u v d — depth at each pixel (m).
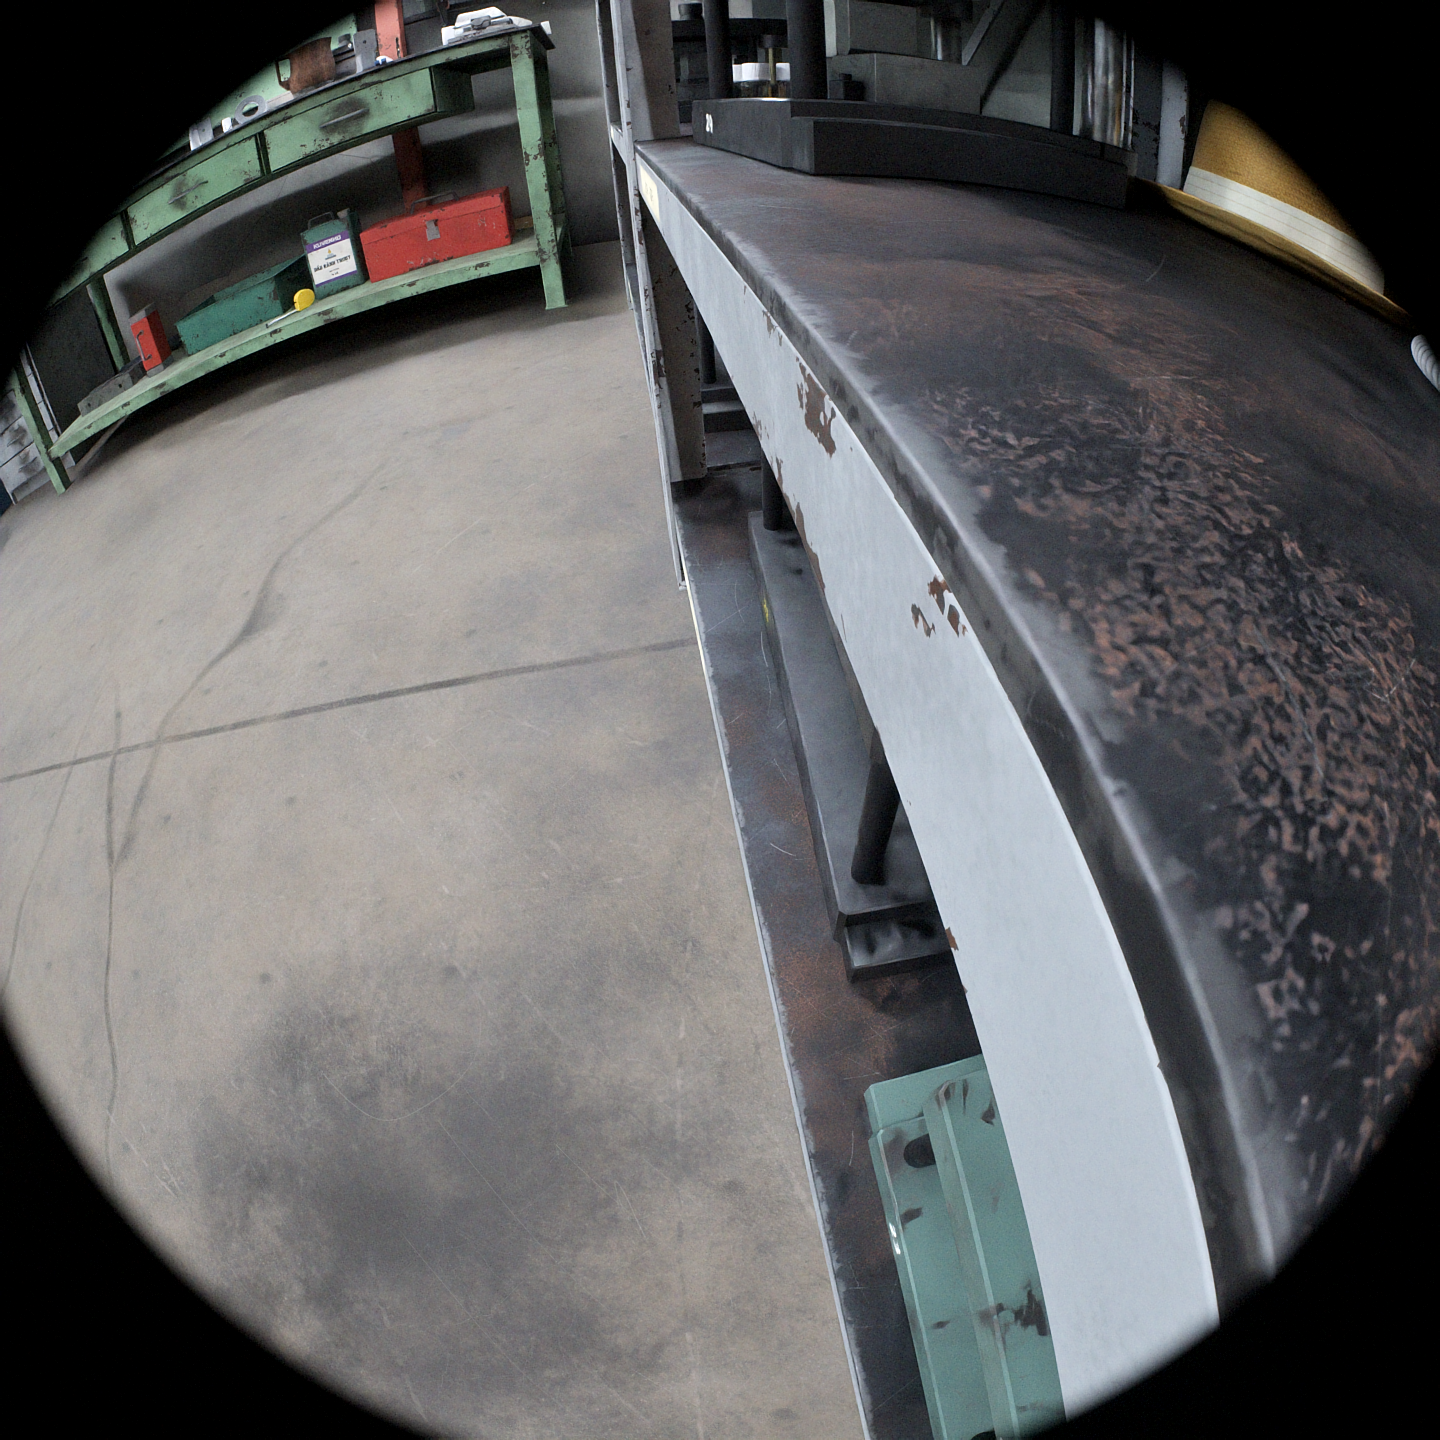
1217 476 0.076
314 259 1.465
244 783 0.696
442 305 1.821
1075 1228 0.050
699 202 0.197
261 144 1.019
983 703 0.069
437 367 1.435
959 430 0.081
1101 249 0.170
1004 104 0.804
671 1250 0.407
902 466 0.079
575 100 1.693
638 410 1.170
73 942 0.544
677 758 0.695
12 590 1.137
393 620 0.854
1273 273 0.220
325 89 0.952
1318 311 0.178
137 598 0.977
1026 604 0.060
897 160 0.240
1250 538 0.067
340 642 0.836
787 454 0.140
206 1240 0.356
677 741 0.708
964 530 0.067
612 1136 0.469
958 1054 0.389
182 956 0.552
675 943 0.574
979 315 0.111
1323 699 0.051
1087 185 0.249
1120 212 0.254
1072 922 0.054
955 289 0.122
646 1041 0.520
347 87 0.975
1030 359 0.097
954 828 0.082
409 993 0.545
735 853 0.626
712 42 0.332
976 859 0.076
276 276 1.477
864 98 0.277
